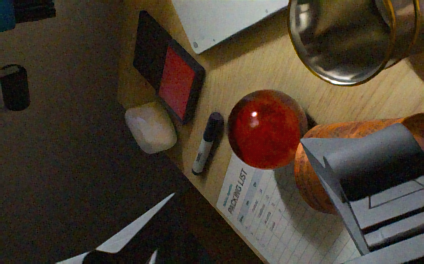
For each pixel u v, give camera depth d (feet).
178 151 2.625
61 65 2.489
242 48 1.911
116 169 3.552
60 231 3.615
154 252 0.579
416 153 0.349
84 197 3.517
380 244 0.306
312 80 1.698
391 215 0.319
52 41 2.343
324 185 0.538
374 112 1.551
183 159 2.617
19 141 2.661
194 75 2.155
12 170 2.785
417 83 1.398
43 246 3.597
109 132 3.176
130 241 0.495
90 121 2.963
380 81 1.489
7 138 2.584
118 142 3.328
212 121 2.163
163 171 4.088
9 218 3.078
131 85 2.743
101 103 2.917
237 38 1.911
